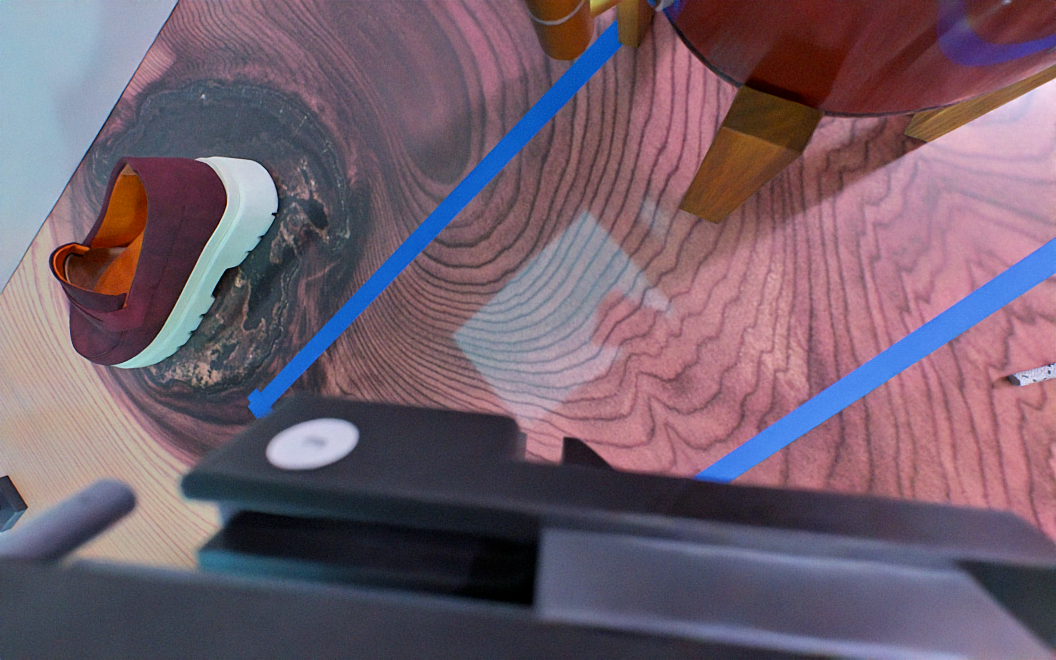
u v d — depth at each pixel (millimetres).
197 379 447
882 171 270
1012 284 257
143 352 423
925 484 280
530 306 341
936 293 268
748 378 302
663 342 316
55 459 524
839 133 274
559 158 324
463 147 344
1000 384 264
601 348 329
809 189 281
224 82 401
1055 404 258
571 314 333
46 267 495
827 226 281
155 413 469
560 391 341
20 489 549
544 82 321
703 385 311
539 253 335
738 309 300
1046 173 249
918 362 274
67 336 496
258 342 420
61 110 415
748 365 302
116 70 418
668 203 306
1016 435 264
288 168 391
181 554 479
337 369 397
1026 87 194
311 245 392
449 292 359
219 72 402
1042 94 246
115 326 376
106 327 375
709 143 295
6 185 435
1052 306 254
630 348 323
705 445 315
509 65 327
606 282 323
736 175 193
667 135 302
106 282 417
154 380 464
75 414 506
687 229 304
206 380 444
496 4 326
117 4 380
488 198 342
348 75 365
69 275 375
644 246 313
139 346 410
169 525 480
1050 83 244
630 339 322
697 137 297
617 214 316
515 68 326
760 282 295
